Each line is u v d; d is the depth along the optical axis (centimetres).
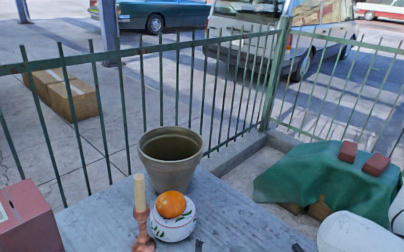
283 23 223.6
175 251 78.9
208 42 161.5
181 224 79.0
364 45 197.2
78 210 89.7
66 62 103.2
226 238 84.4
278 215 193.9
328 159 169.9
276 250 82.0
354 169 161.4
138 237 76.0
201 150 91.0
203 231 86.1
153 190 100.9
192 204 86.5
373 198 150.5
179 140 106.3
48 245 66.6
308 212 195.2
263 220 92.1
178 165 85.2
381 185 151.1
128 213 90.2
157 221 79.3
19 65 91.7
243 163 247.5
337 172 165.8
